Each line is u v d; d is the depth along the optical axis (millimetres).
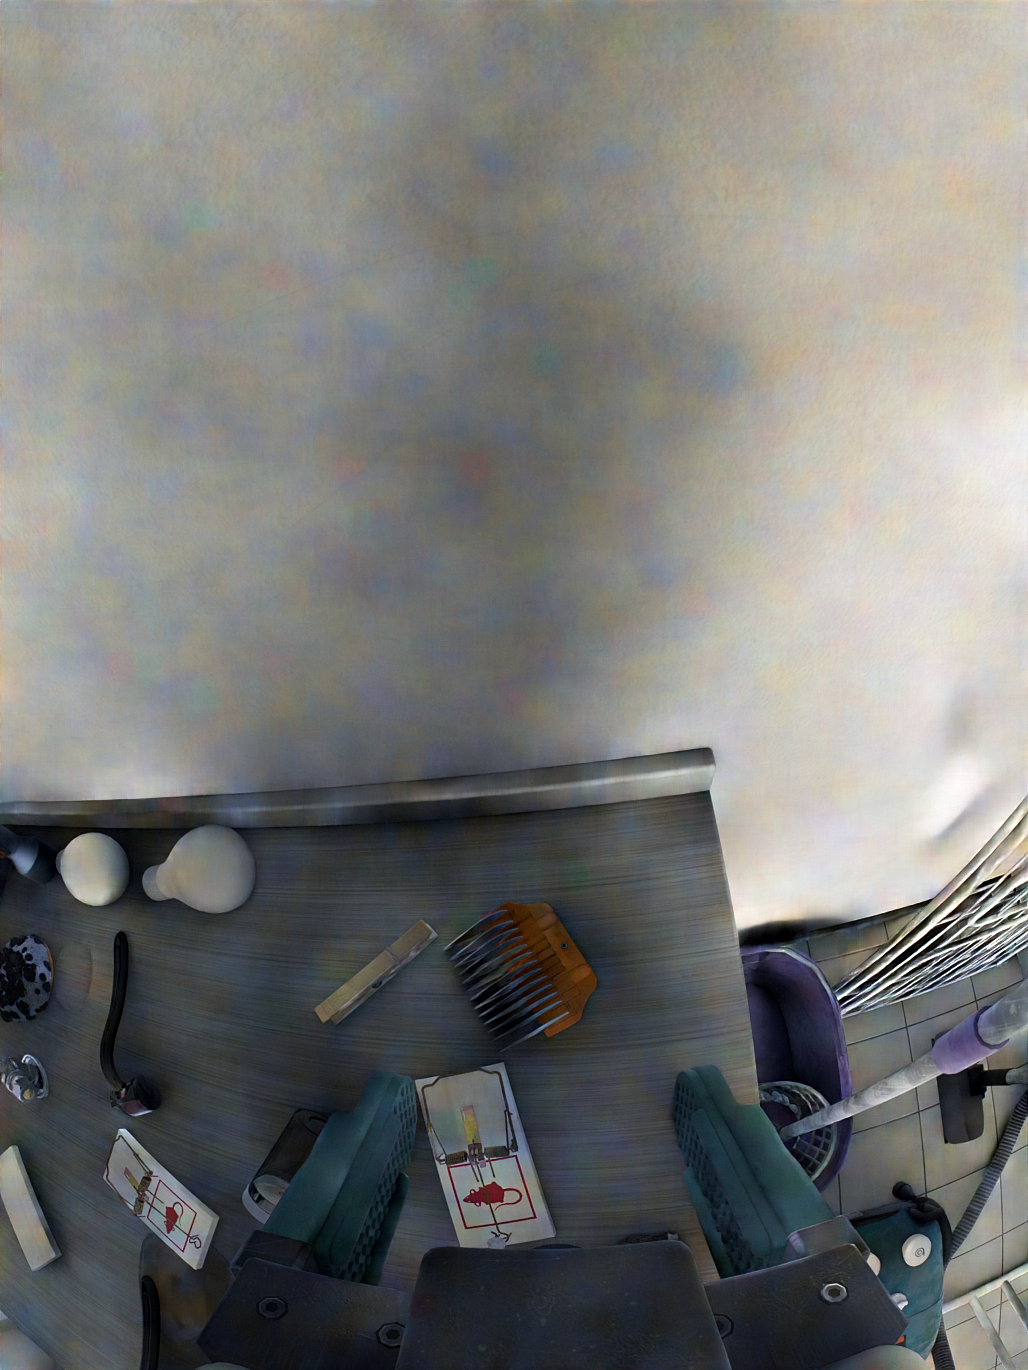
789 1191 61
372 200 79
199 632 194
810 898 635
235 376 112
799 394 121
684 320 107
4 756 284
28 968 241
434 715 247
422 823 310
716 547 170
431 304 103
